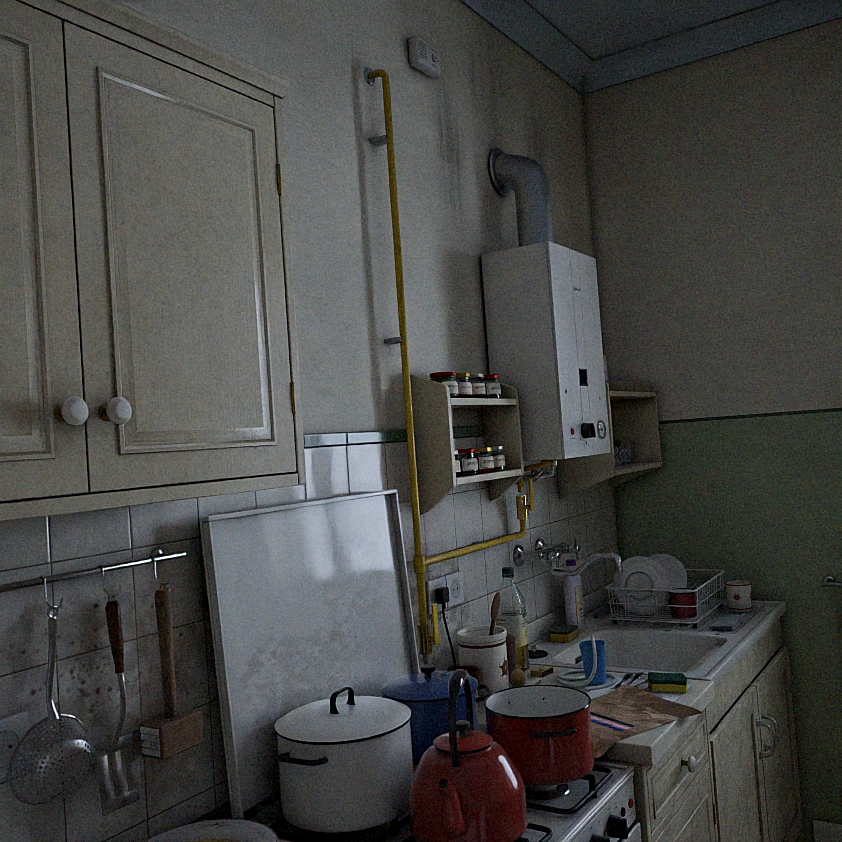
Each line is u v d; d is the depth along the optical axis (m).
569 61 3.214
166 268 1.168
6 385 0.963
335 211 2.000
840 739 2.902
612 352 3.327
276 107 1.386
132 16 1.141
